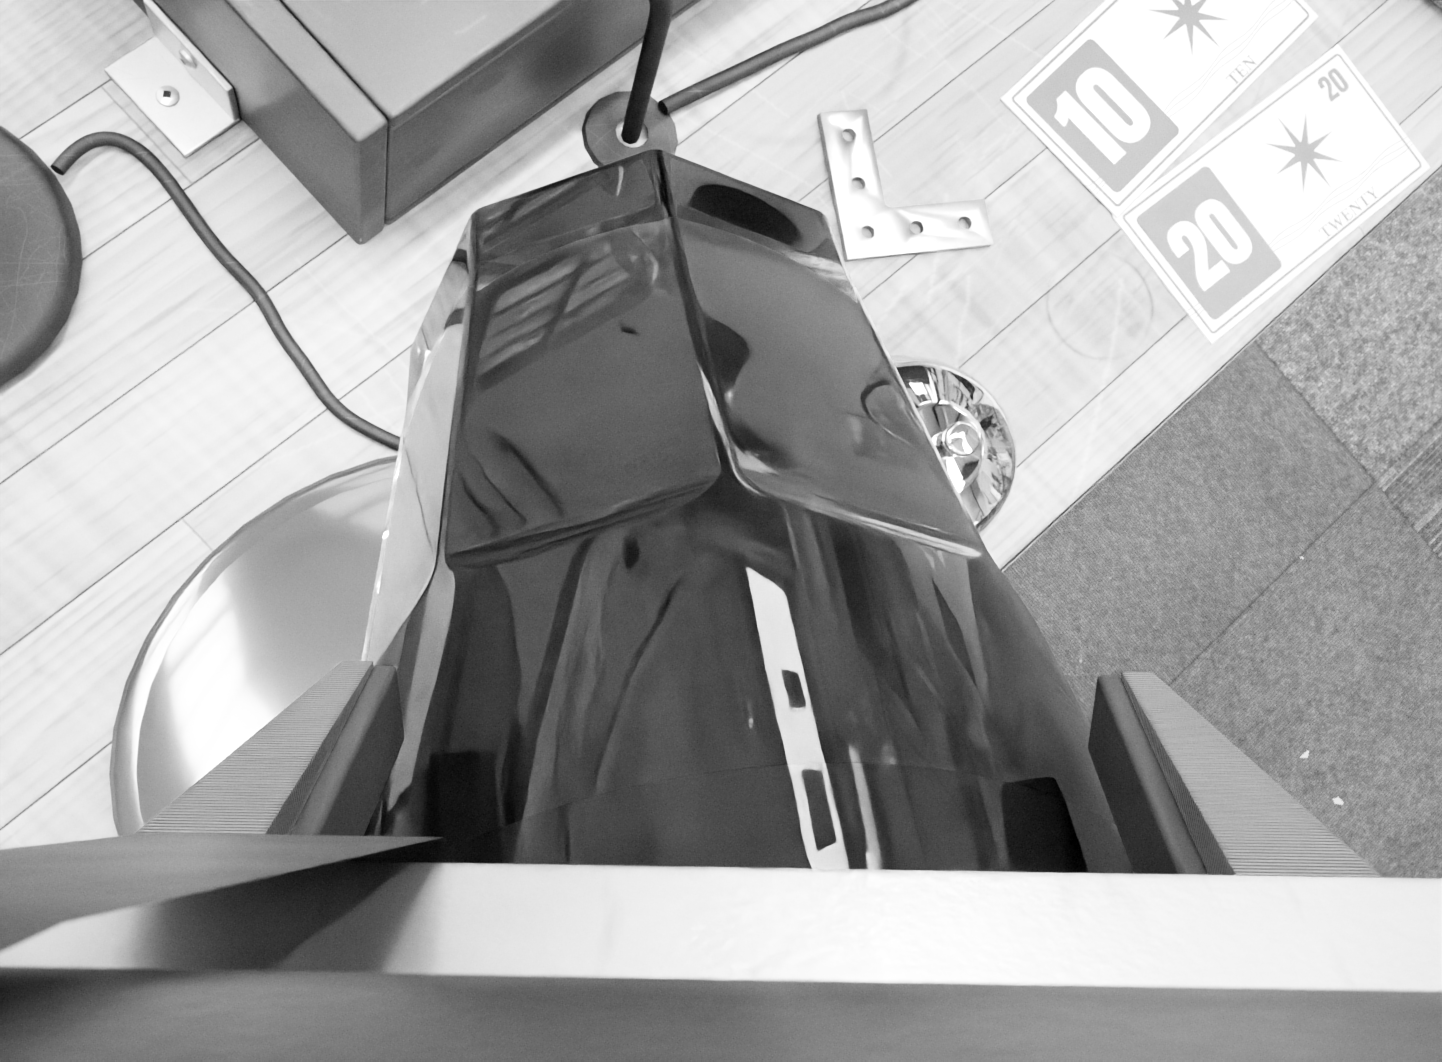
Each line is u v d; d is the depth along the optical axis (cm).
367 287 50.2
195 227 48.6
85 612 47.0
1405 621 166.1
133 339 48.2
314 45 40.1
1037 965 5.1
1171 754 10.8
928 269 55.4
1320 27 60.8
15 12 48.3
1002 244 56.3
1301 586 163.2
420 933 5.2
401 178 46.3
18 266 45.8
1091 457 56.3
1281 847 9.5
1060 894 5.5
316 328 49.7
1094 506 157.9
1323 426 165.9
